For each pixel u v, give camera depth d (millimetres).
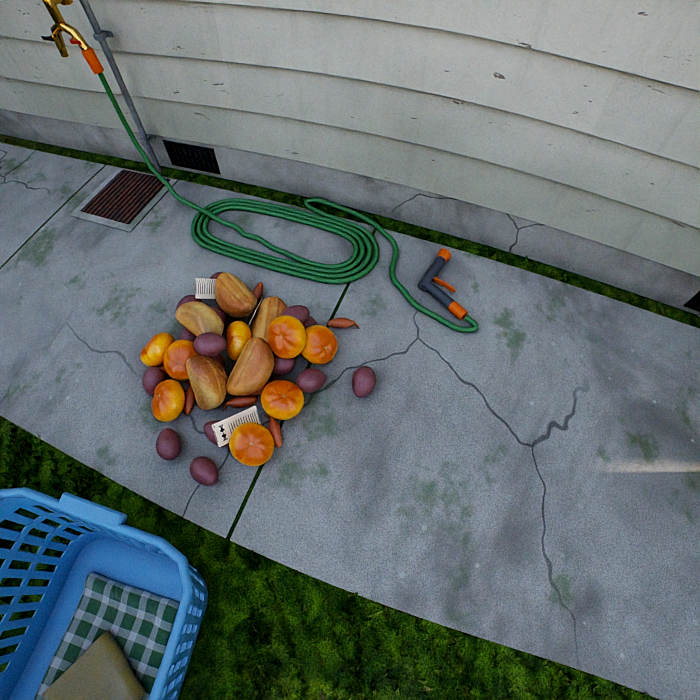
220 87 1077
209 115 1183
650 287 1124
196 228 1271
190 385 962
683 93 702
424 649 707
